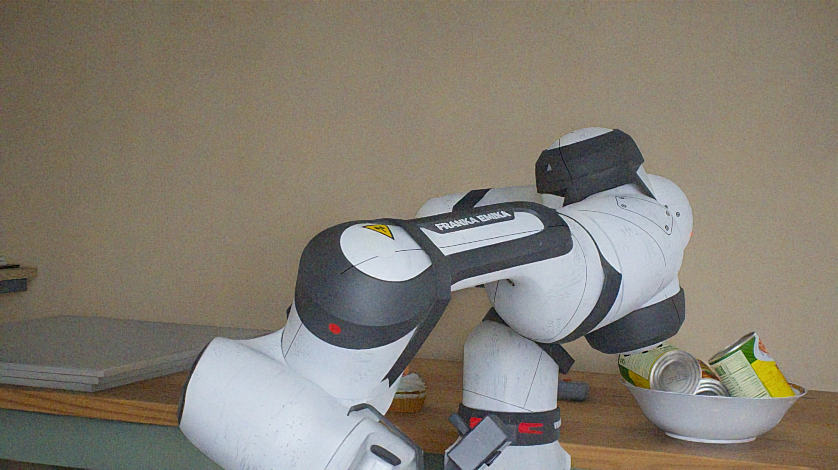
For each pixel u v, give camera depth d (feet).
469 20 9.266
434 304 3.763
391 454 3.574
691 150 8.823
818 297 8.602
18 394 7.715
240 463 3.680
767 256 8.693
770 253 8.686
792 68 8.608
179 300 10.031
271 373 3.725
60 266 10.342
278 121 9.736
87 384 7.698
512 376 5.850
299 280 3.732
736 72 8.718
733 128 8.735
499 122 9.222
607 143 4.796
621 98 8.956
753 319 8.732
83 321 9.767
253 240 9.827
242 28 9.802
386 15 9.453
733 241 8.757
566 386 7.895
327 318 3.676
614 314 4.419
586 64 9.022
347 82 9.560
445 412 7.420
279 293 9.775
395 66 9.444
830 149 8.551
